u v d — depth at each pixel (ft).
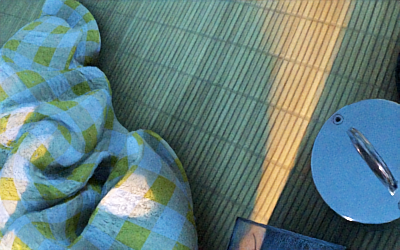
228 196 1.140
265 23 1.255
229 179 1.157
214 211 1.149
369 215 0.681
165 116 1.366
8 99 1.316
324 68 1.090
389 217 0.656
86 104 1.260
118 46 1.609
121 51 1.590
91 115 1.251
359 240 0.885
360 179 0.714
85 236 1.082
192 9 1.452
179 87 1.372
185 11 1.468
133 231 1.044
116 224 1.052
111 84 1.561
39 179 1.149
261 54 1.229
